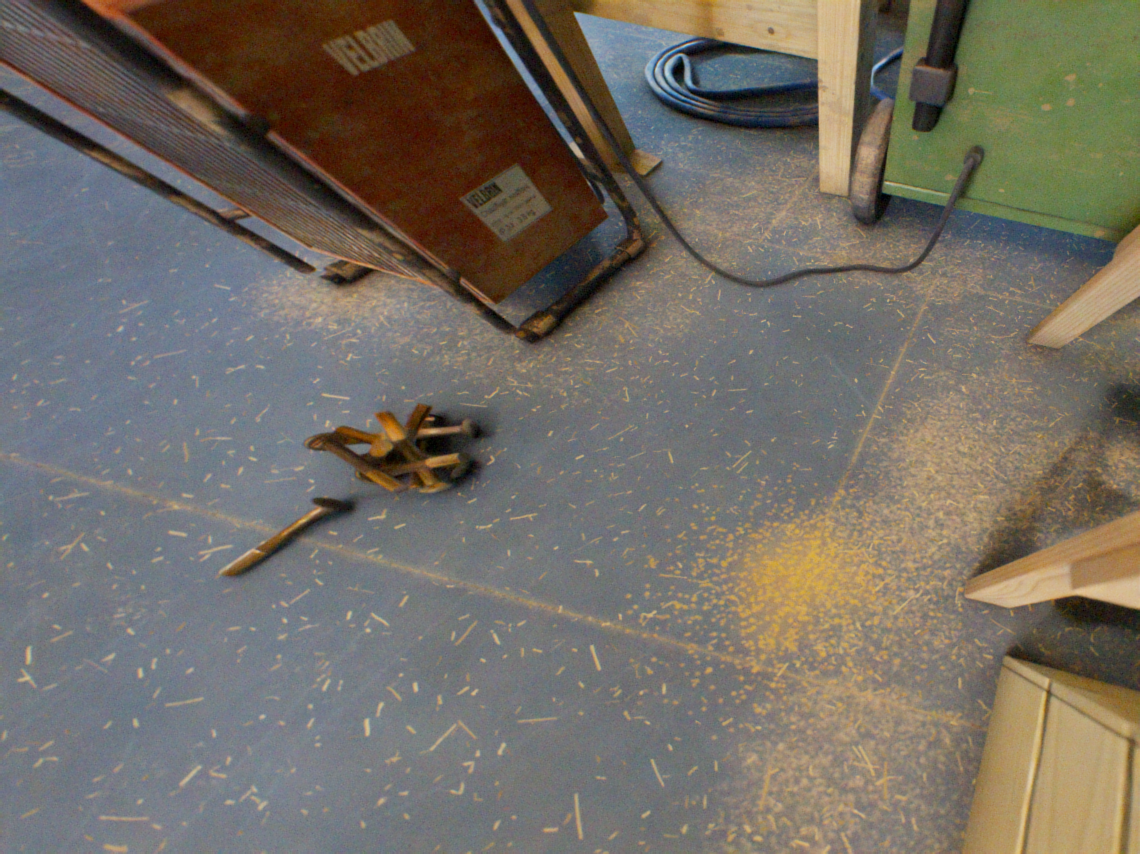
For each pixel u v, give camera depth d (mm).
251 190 328
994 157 413
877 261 530
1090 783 203
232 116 214
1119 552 184
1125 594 190
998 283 526
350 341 428
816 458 401
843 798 287
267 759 278
